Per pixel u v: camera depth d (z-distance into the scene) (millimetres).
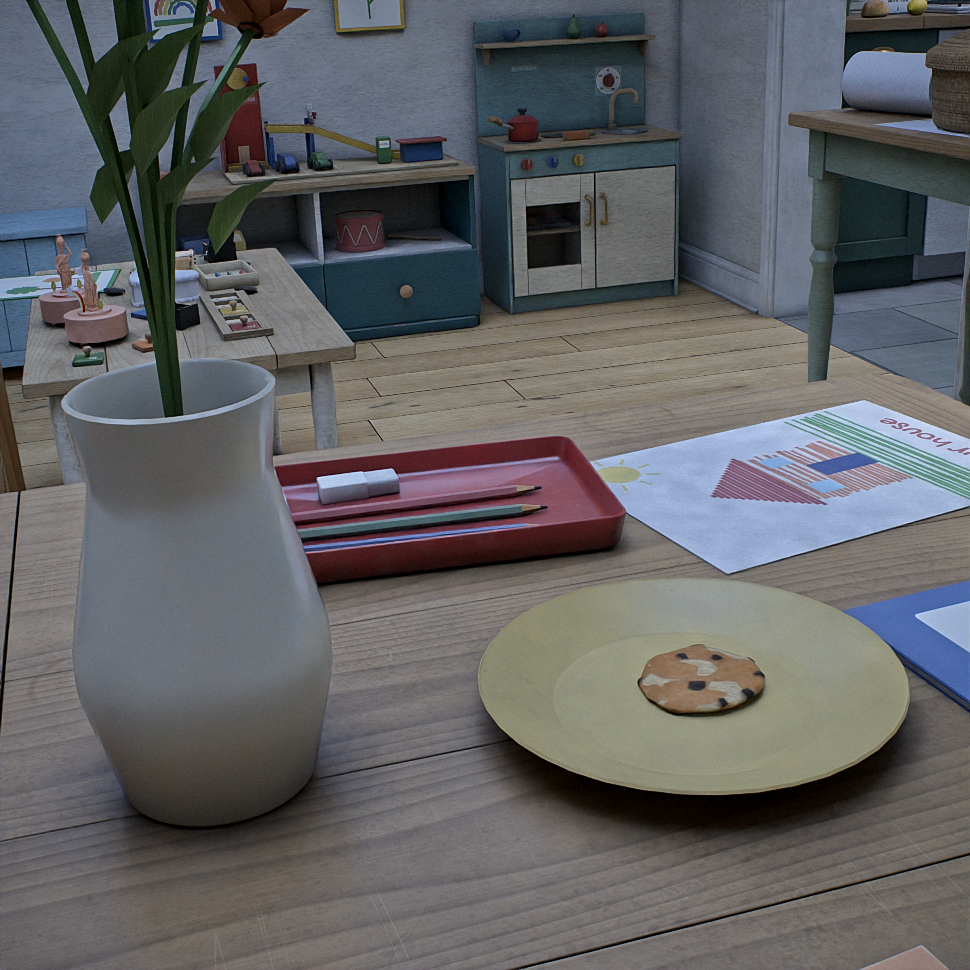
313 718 583
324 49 4292
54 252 3836
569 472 939
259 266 2920
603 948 499
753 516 872
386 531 856
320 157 4093
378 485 910
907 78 2681
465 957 495
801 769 574
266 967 494
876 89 2751
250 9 552
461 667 703
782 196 4115
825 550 821
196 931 515
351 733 646
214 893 536
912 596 745
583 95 4550
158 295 528
